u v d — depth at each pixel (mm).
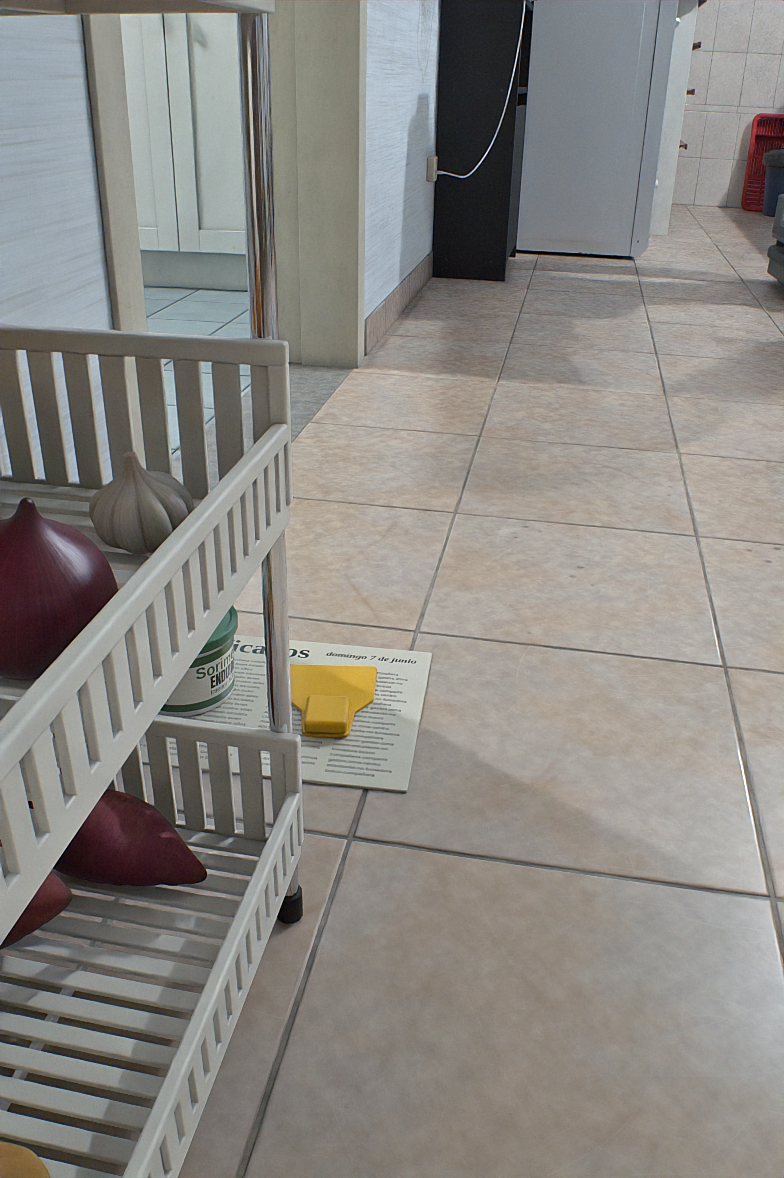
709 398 1735
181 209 2381
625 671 928
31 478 516
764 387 1808
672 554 1159
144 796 613
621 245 3050
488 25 2389
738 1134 515
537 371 1865
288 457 480
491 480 1358
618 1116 525
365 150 1715
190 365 468
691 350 2044
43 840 275
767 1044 566
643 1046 565
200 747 807
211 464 1393
